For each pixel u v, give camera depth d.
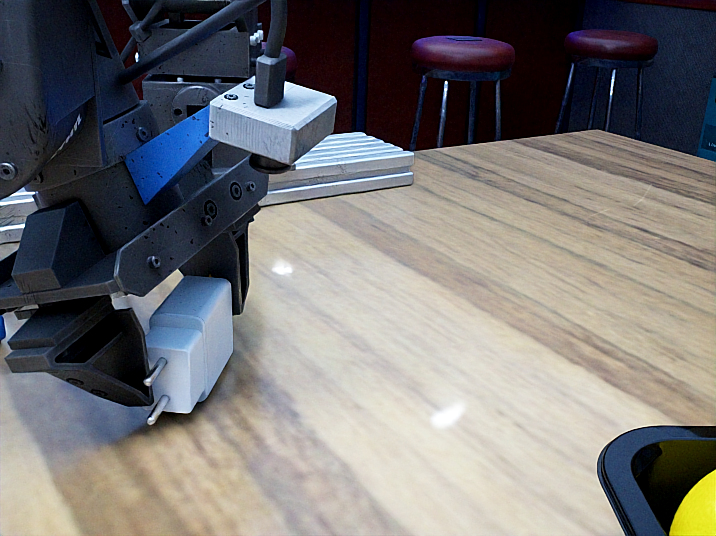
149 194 0.331
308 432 0.360
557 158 0.844
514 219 0.651
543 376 0.415
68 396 0.380
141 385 0.349
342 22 3.176
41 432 0.352
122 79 0.329
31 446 0.342
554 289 0.521
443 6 3.407
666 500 0.277
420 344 0.442
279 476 0.330
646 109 3.641
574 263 0.565
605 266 0.562
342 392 0.392
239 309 0.412
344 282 0.518
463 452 0.350
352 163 0.687
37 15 0.246
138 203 0.335
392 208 0.665
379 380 0.405
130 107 0.334
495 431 0.366
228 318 0.405
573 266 0.559
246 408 0.376
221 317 0.391
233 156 0.624
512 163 0.818
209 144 0.317
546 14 3.730
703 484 0.253
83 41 0.285
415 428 0.366
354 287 0.511
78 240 0.322
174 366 0.350
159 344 0.350
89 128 0.304
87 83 0.291
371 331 0.455
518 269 0.550
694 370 0.427
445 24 3.445
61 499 0.311
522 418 0.377
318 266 0.542
